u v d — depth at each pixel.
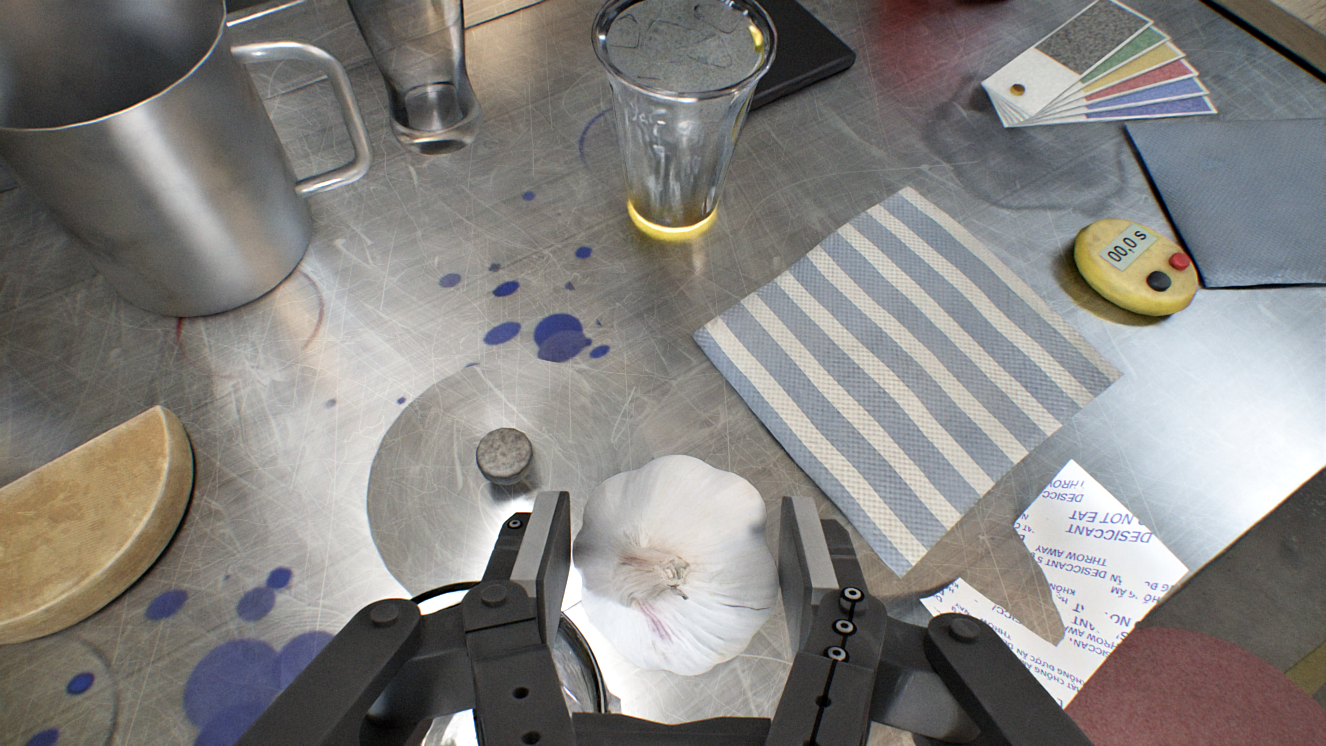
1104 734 0.765
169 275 0.437
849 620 0.146
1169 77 0.604
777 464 0.437
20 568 0.366
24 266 0.486
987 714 0.126
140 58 0.456
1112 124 0.585
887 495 0.427
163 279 0.439
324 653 0.137
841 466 0.433
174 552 0.400
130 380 0.449
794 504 0.184
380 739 0.145
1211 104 0.597
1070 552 0.410
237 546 0.403
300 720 0.123
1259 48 0.636
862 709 0.120
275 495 0.417
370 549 0.405
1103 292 0.497
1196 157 0.565
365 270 0.493
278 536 0.406
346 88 0.430
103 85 0.457
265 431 0.436
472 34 0.610
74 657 0.374
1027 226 0.531
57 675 0.369
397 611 0.145
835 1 0.647
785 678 0.380
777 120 0.574
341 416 0.442
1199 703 0.779
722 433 0.445
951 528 0.422
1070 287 0.506
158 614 0.384
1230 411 0.464
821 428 0.446
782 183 0.543
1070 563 0.408
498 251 0.505
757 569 0.182
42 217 0.505
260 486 0.420
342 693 0.128
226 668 0.373
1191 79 0.607
